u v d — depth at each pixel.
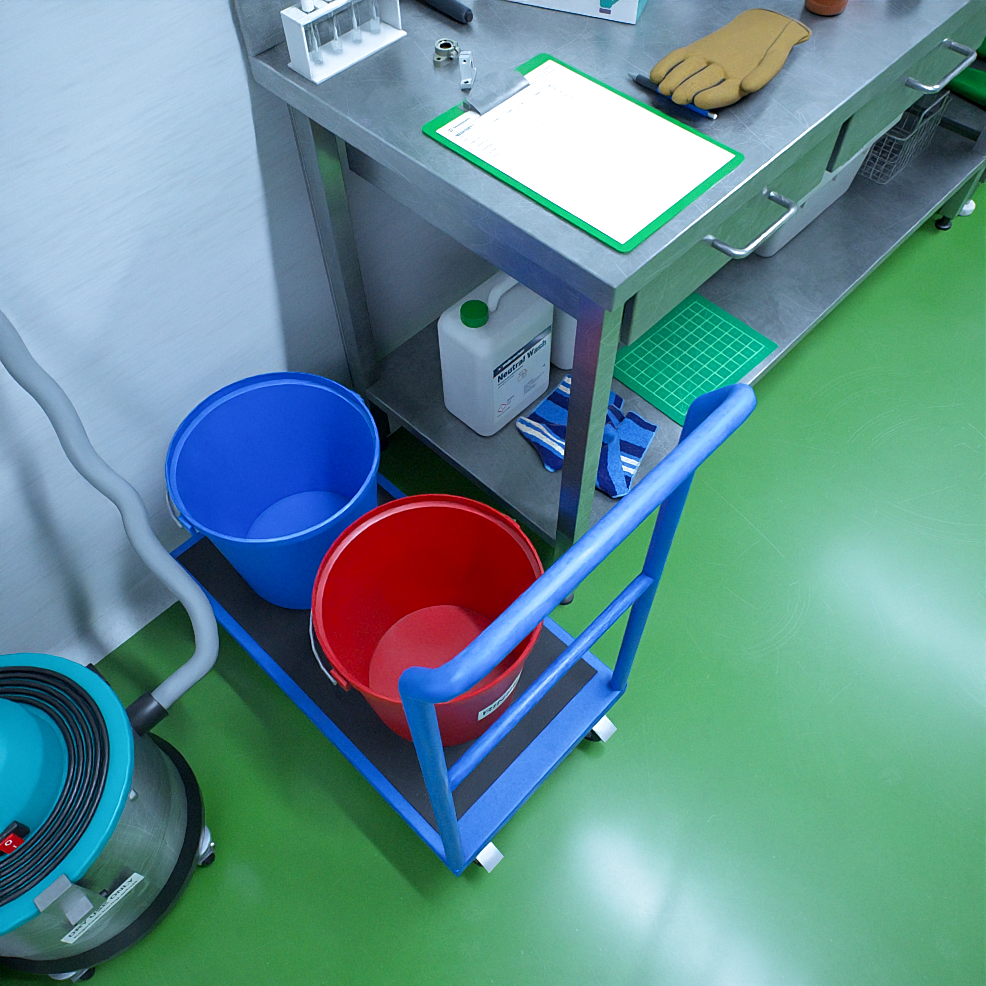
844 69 1.130
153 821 1.221
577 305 1.131
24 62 0.980
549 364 1.634
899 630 1.648
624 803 1.477
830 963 1.347
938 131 2.131
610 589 1.701
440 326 1.478
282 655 1.446
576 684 1.413
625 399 1.682
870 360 2.021
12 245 1.091
